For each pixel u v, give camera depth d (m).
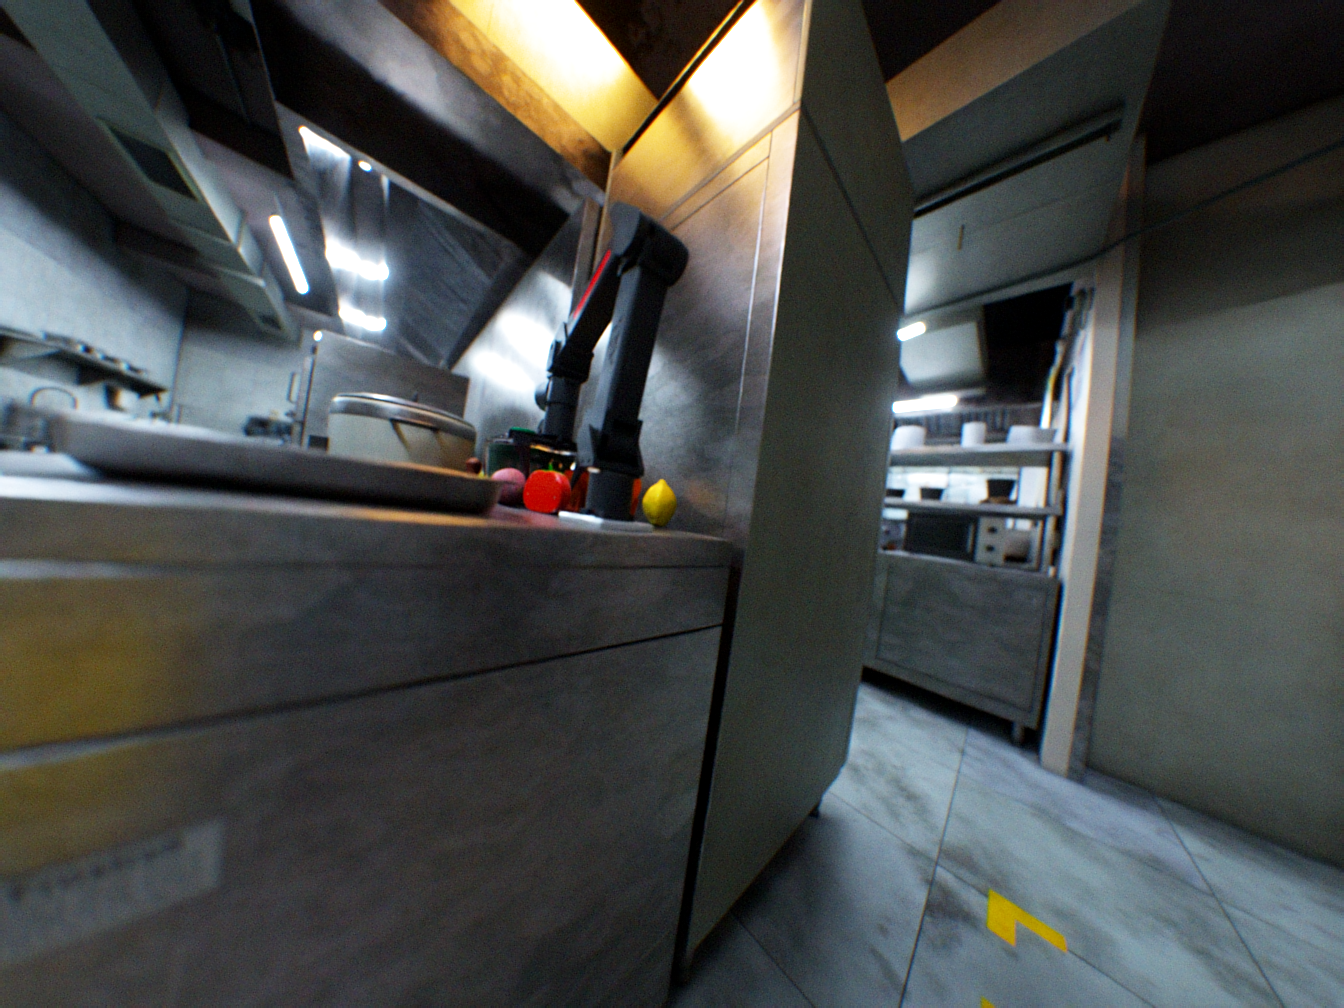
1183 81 1.164
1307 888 0.900
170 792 0.172
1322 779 1.021
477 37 0.879
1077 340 1.806
